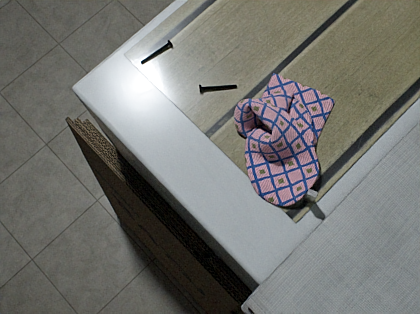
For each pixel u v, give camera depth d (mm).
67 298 1328
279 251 523
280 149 530
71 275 1346
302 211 534
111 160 801
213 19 606
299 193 527
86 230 1382
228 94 576
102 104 577
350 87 576
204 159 555
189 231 765
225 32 600
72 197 1410
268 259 521
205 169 551
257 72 584
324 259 510
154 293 1328
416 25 599
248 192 543
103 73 589
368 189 533
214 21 605
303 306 497
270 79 578
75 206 1402
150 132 566
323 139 558
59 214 1396
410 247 514
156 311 1314
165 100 577
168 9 613
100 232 1379
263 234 529
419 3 608
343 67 584
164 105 575
